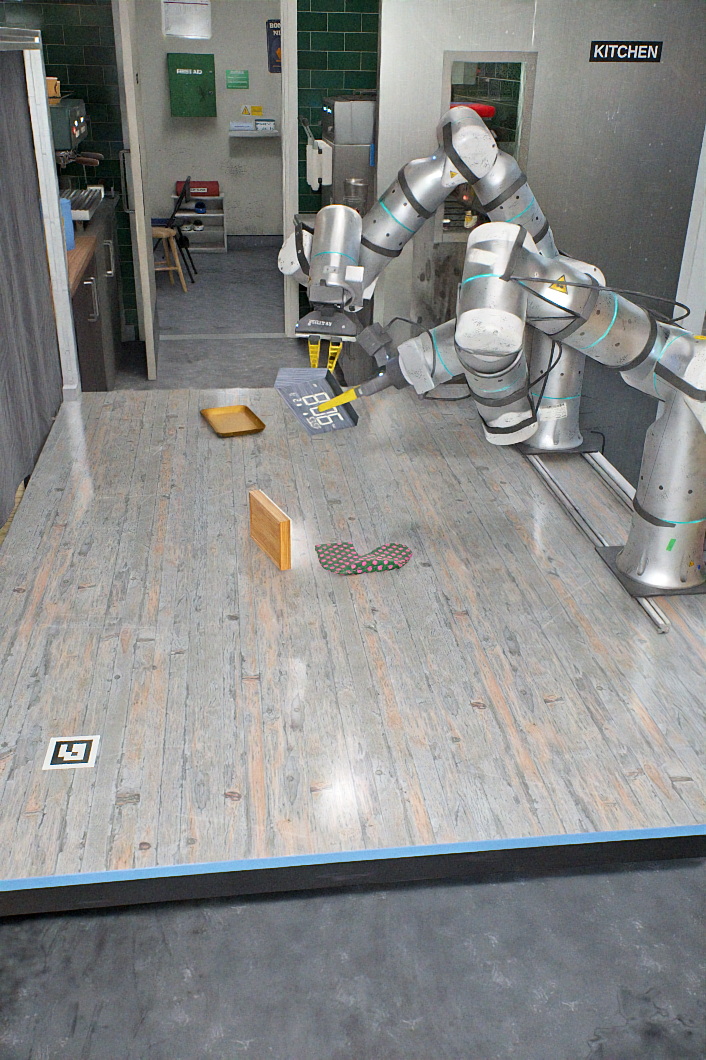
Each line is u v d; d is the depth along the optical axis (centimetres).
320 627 162.6
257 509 185.4
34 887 113.8
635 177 279.1
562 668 152.9
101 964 204.2
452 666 152.9
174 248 749.8
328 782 128.2
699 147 278.3
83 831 119.7
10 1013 193.9
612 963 206.6
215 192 888.0
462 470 224.8
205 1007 195.5
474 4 253.6
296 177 605.6
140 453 230.9
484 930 213.4
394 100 260.6
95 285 423.3
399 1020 193.6
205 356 606.1
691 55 267.2
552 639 160.5
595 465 223.5
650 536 170.5
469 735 137.5
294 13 567.0
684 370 156.7
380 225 205.3
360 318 468.6
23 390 219.5
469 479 220.1
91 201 512.8
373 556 183.4
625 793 127.4
